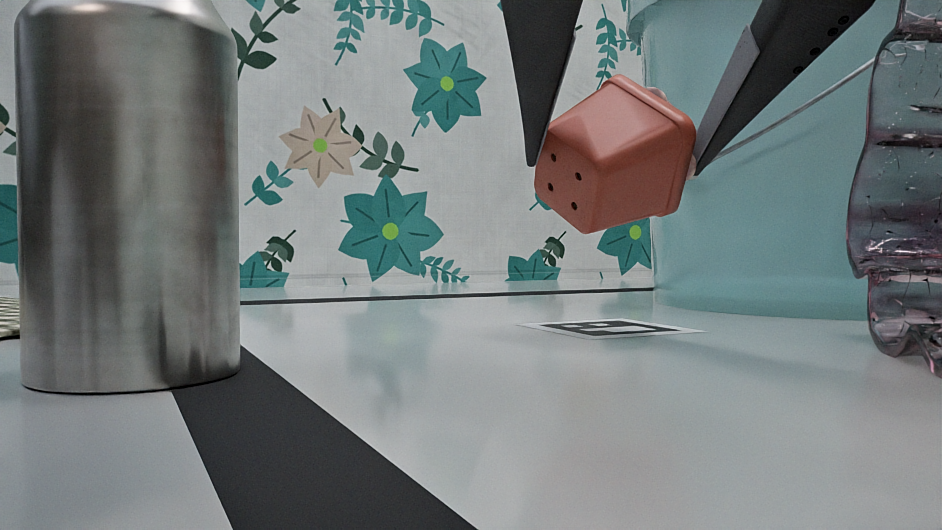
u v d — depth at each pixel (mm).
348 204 852
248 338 407
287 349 368
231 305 293
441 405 246
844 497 159
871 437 207
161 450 194
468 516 148
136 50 260
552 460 185
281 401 251
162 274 267
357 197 856
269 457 187
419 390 270
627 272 1014
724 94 381
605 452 192
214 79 281
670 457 188
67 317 260
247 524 143
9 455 189
